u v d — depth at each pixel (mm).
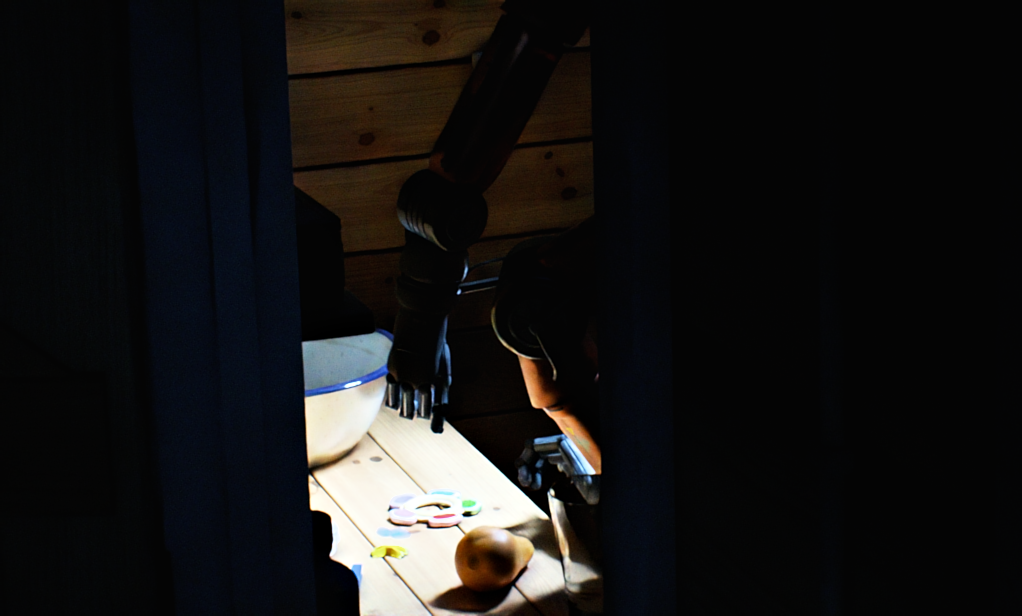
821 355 894
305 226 2450
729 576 1013
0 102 1895
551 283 2802
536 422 3924
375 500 3224
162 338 1985
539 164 3832
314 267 2462
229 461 2010
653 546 1055
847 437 938
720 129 974
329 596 2468
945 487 844
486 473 3299
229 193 1962
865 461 915
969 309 816
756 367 978
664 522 1054
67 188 1909
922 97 828
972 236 809
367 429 3372
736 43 952
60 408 1940
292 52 3686
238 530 2025
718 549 1020
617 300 1045
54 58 1885
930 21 856
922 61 832
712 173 985
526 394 3909
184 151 1957
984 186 799
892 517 882
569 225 3868
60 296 1929
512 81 2870
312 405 3268
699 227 1002
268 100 1967
